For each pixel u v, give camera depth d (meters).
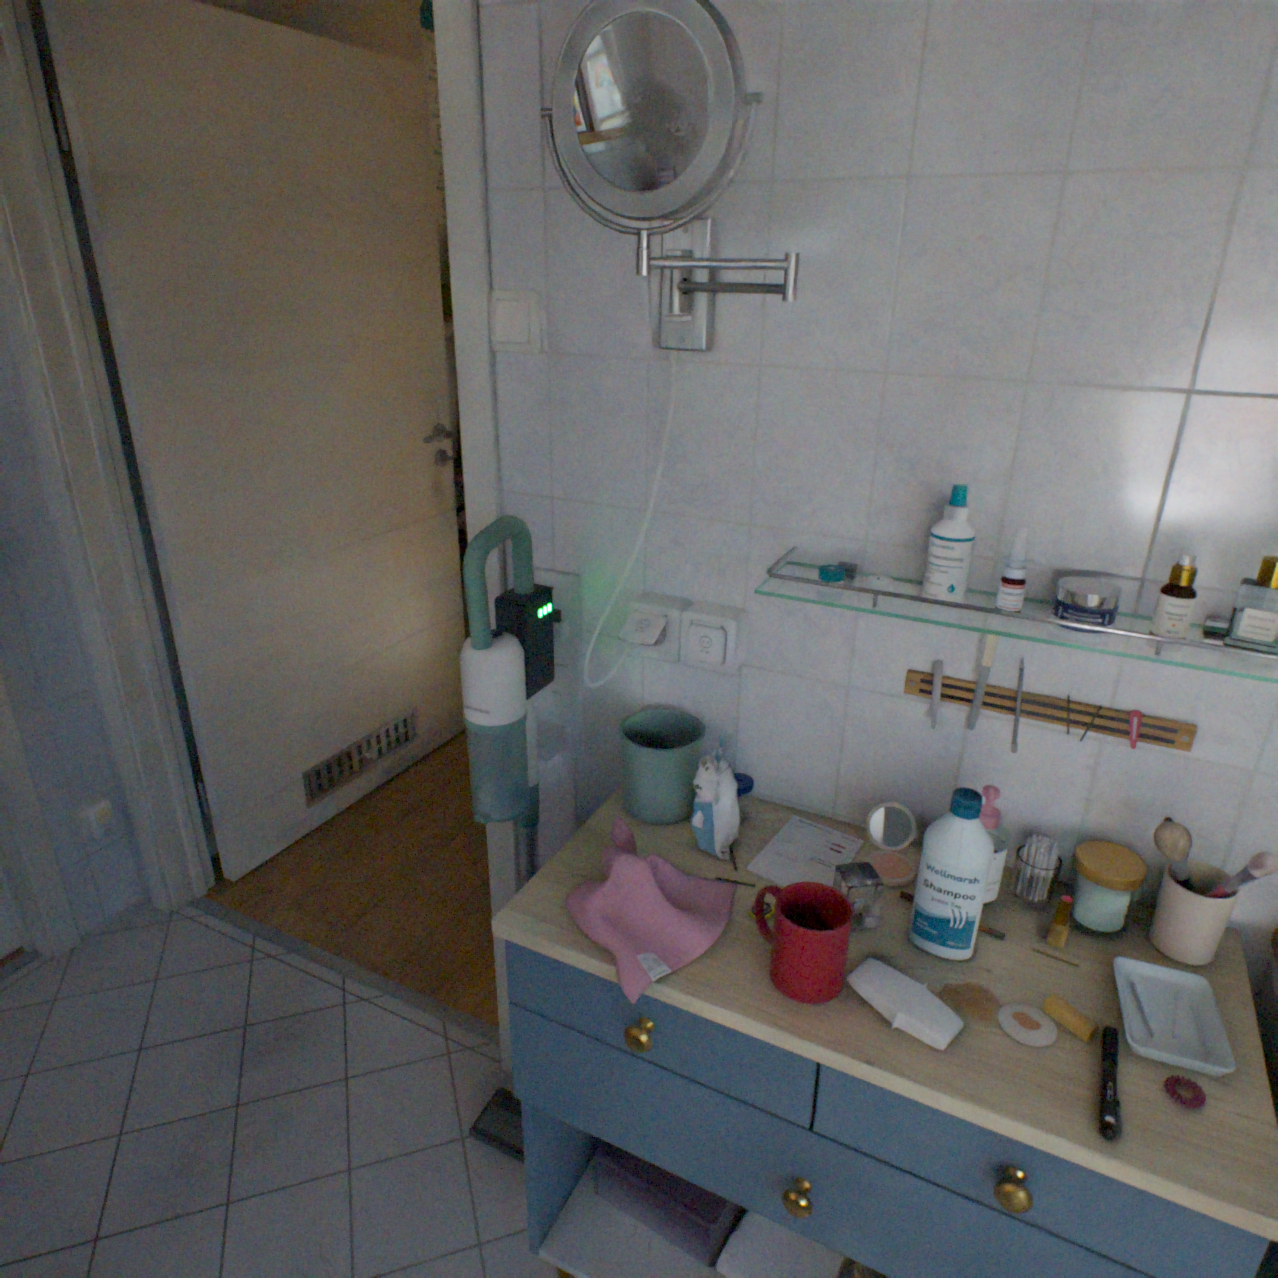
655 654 1.235
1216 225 0.833
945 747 1.136
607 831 1.213
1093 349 0.912
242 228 1.974
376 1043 1.855
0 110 1.564
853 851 1.170
